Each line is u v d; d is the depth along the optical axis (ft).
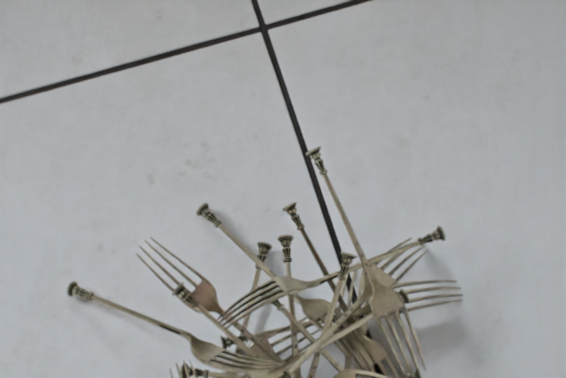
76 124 4.015
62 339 3.815
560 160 3.964
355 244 3.737
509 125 4.000
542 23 4.100
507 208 3.921
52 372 3.787
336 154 3.978
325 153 3.979
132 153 3.985
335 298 3.699
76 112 4.027
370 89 4.040
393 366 3.782
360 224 3.911
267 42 4.097
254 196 3.940
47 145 3.996
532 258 3.874
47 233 3.912
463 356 3.789
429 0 4.128
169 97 4.039
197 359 3.651
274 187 3.948
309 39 4.093
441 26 4.101
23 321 3.832
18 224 3.921
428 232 3.901
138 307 3.841
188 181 3.957
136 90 4.047
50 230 3.915
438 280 3.781
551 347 3.794
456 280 3.856
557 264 3.868
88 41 4.098
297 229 3.789
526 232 3.898
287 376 3.594
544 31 4.092
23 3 4.139
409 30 4.098
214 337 3.812
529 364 3.780
